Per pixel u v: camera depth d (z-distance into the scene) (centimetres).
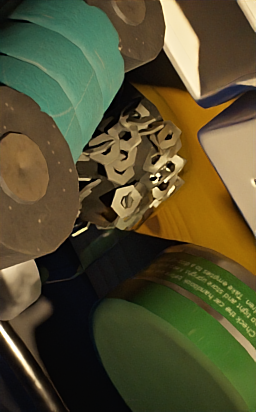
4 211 9.6
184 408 46.1
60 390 78.3
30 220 9.8
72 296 78.4
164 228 47.8
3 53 10.9
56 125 10.5
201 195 43.7
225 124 26.2
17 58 10.8
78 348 79.0
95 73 11.4
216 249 45.4
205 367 42.0
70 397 78.8
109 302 45.6
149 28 12.6
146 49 12.4
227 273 44.4
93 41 11.5
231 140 26.2
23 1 11.6
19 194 9.7
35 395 76.3
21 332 76.7
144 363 46.4
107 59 11.7
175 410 47.0
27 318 77.0
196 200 44.3
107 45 11.7
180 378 44.5
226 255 45.0
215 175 42.0
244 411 41.8
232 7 28.3
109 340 47.9
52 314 78.1
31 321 77.2
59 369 78.2
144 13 12.5
